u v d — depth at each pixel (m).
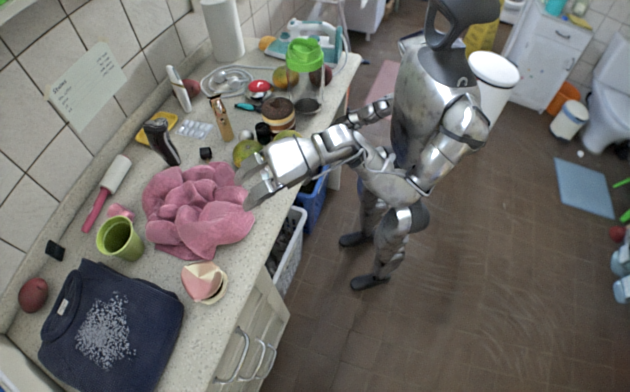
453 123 0.519
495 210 1.667
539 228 1.593
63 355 0.478
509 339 1.289
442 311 1.389
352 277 1.499
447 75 0.543
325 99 0.880
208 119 0.854
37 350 0.516
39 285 0.546
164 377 0.507
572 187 1.732
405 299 1.430
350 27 2.529
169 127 0.820
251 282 0.614
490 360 1.247
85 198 0.716
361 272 1.511
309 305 1.433
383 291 1.456
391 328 1.361
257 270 0.628
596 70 1.748
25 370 0.451
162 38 0.814
